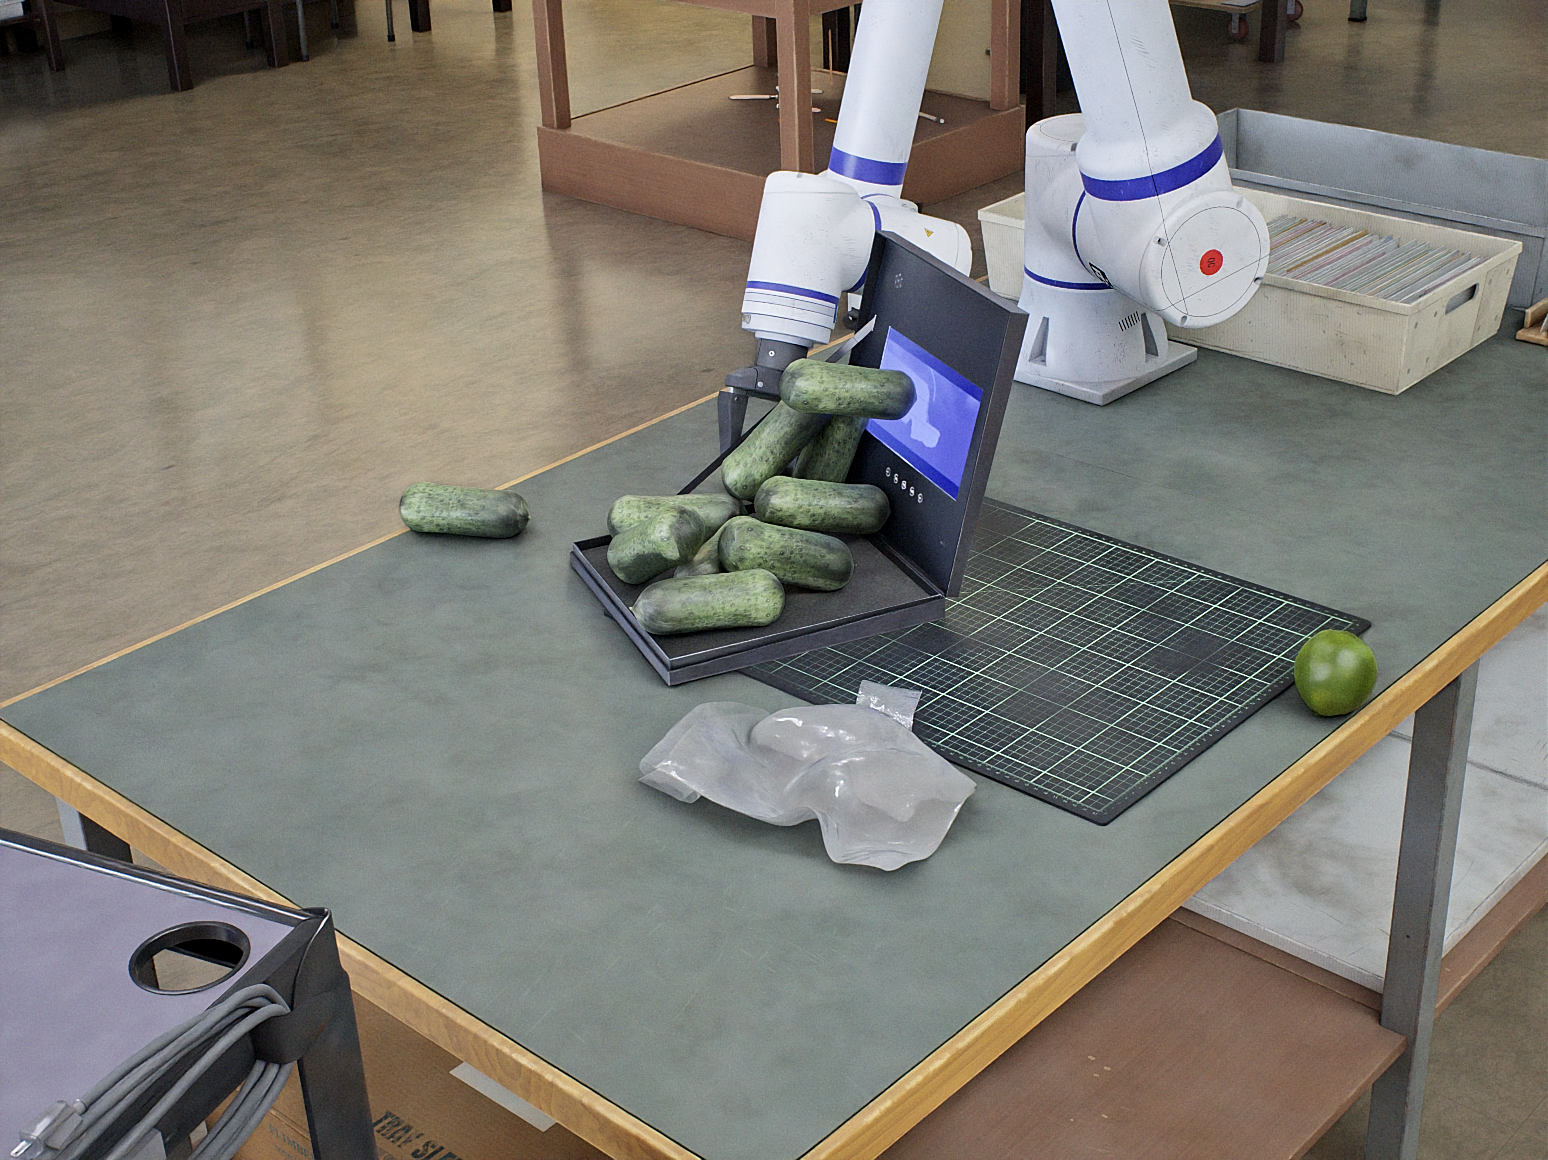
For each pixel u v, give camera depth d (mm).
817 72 6627
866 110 2338
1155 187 2301
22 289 5606
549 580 2195
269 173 6508
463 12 8486
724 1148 1430
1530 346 2678
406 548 2276
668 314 5247
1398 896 2298
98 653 3782
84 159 6733
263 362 5054
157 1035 1158
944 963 1601
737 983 1589
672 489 2386
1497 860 2618
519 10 8480
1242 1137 2227
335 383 4914
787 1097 1474
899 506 2174
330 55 7899
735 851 1744
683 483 2399
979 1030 1532
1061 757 1848
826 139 5935
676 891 1697
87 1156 1077
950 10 8191
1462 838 2663
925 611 2070
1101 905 1659
